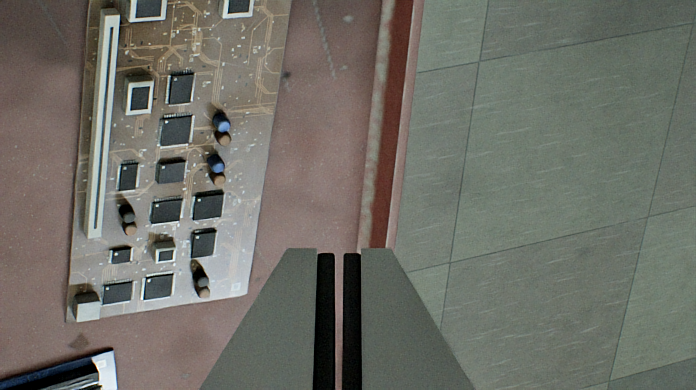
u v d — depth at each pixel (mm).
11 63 719
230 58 766
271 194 831
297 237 856
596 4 1921
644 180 2144
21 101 733
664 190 2174
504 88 1937
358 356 166
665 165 2145
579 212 2126
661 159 2134
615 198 2141
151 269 822
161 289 830
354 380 163
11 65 720
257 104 789
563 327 2253
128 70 745
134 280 821
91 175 764
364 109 824
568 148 2046
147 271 821
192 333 864
